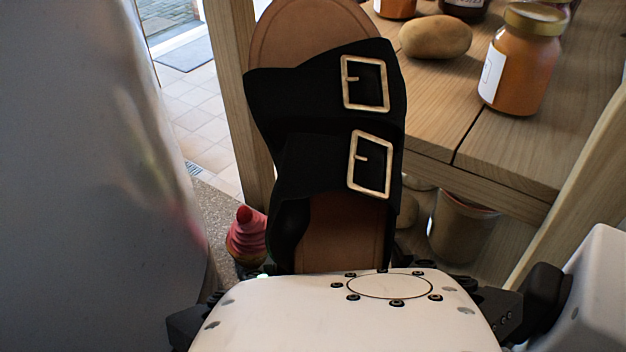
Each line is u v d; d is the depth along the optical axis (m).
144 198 0.230
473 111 0.389
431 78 0.444
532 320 0.193
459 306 0.116
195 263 0.319
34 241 0.159
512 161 0.328
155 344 0.270
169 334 0.162
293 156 0.169
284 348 0.097
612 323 0.145
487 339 0.096
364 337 0.098
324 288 0.137
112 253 0.209
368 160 0.167
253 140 0.473
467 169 0.346
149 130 0.235
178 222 0.281
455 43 0.438
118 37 0.195
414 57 0.473
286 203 0.203
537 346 0.189
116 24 0.192
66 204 0.171
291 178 0.165
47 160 0.156
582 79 0.441
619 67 0.463
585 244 0.189
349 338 0.098
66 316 0.189
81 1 0.159
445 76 0.447
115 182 0.201
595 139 0.231
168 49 3.154
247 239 0.425
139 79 0.223
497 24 0.574
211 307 0.175
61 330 0.189
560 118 0.377
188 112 2.397
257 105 0.201
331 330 0.103
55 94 0.153
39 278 0.167
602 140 0.224
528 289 0.188
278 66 0.214
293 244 0.207
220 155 2.057
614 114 0.212
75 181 0.174
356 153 0.170
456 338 0.096
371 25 0.201
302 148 0.170
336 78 0.185
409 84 0.435
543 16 0.320
